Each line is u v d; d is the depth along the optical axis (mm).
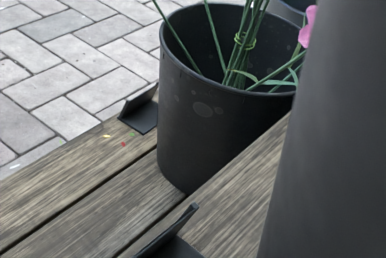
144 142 815
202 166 692
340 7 131
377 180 122
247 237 400
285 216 180
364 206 129
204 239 391
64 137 1166
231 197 429
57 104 1247
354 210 133
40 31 1477
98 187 738
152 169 773
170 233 347
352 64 125
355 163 129
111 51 1465
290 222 175
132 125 835
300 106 167
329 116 140
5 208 671
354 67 124
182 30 734
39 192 702
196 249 383
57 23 1526
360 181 128
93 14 1605
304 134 160
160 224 394
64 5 1615
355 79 124
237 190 437
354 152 129
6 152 1098
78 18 1569
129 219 694
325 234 149
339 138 135
